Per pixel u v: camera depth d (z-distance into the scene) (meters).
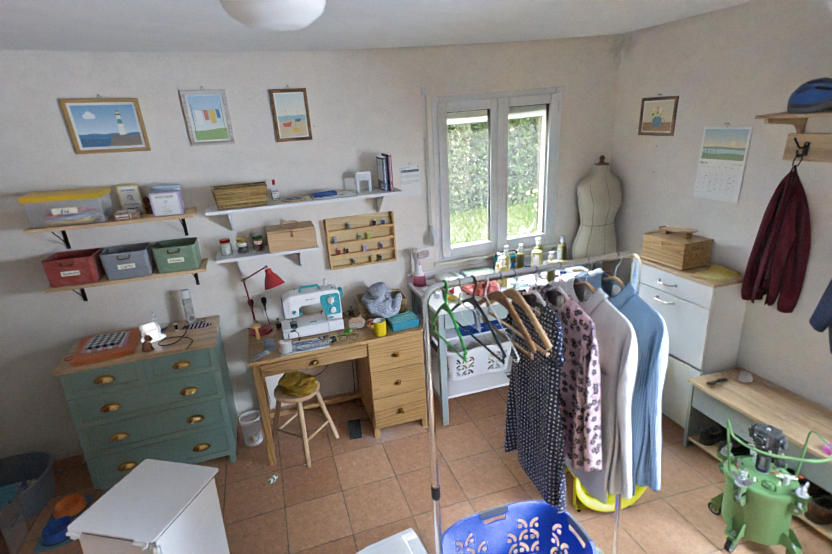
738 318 3.032
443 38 2.931
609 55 3.643
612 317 1.650
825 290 2.529
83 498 3.049
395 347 3.215
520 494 2.864
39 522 2.982
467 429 3.440
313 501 2.919
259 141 3.132
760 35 2.757
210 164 3.092
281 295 3.472
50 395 3.245
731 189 3.003
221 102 3.002
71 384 2.826
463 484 2.961
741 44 2.853
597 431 1.686
